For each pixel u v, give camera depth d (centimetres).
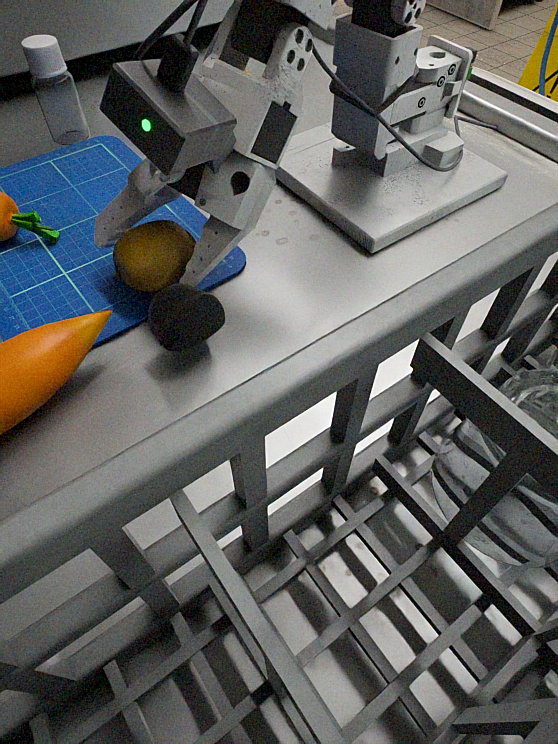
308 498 23.7
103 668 19.6
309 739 17.2
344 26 33.0
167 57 20.3
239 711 18.7
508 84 56.3
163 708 20.3
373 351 14.8
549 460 14.2
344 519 23.8
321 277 36.1
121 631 20.2
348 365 14.4
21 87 57.7
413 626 22.3
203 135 21.0
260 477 16.6
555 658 19.0
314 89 54.3
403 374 30.9
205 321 29.1
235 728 18.5
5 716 18.4
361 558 24.1
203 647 20.2
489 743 19.7
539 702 12.6
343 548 24.3
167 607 20.1
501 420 15.1
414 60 33.6
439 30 294.2
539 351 30.8
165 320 28.8
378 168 41.4
